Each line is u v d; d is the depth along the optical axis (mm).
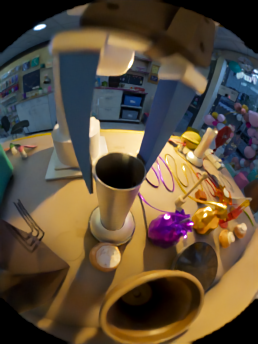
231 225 212
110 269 115
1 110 994
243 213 248
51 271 62
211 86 1037
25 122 1302
